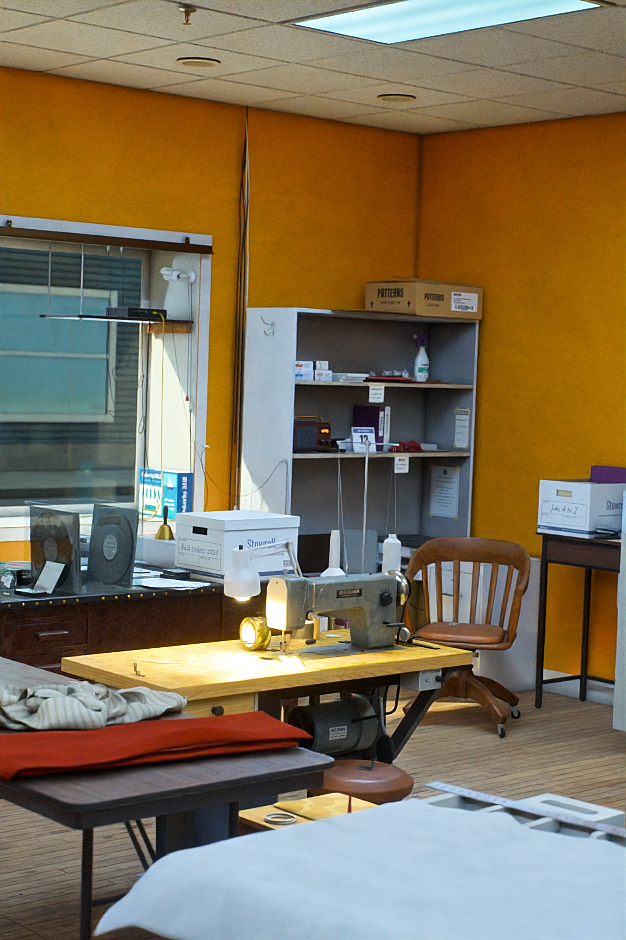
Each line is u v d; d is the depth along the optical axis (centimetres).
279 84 800.0
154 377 889.9
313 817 441.9
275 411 842.0
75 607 648.1
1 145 778.7
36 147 790.9
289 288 898.1
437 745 749.4
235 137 867.3
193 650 532.2
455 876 336.6
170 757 390.0
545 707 843.3
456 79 768.4
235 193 869.9
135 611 667.7
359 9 623.4
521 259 897.2
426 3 612.1
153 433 891.2
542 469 887.9
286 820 437.4
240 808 558.6
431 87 792.8
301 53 717.7
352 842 353.2
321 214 909.1
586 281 863.5
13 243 836.7
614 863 344.3
